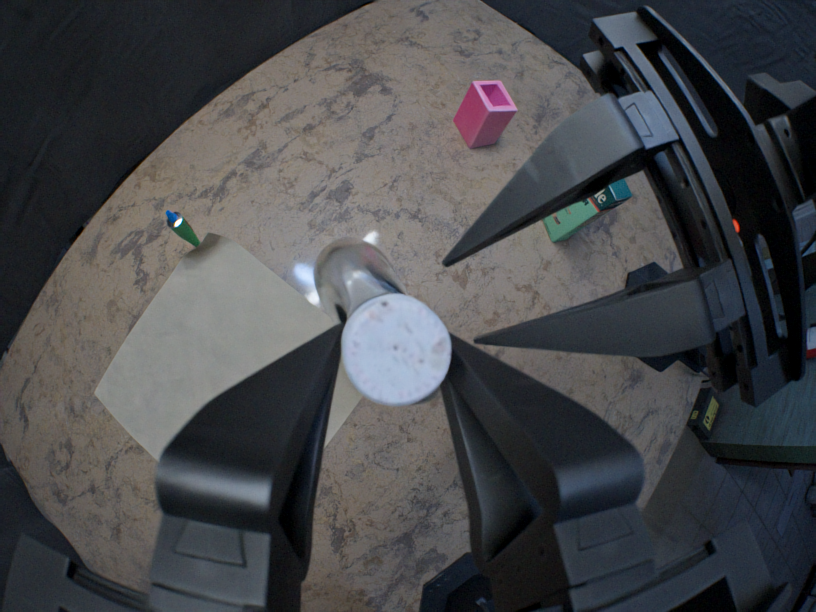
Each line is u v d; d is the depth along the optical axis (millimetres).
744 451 1267
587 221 509
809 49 250
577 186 100
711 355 113
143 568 350
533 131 642
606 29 92
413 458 481
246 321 471
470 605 386
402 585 436
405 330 92
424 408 499
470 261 556
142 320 436
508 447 69
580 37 659
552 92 685
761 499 1643
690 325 84
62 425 367
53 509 323
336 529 438
